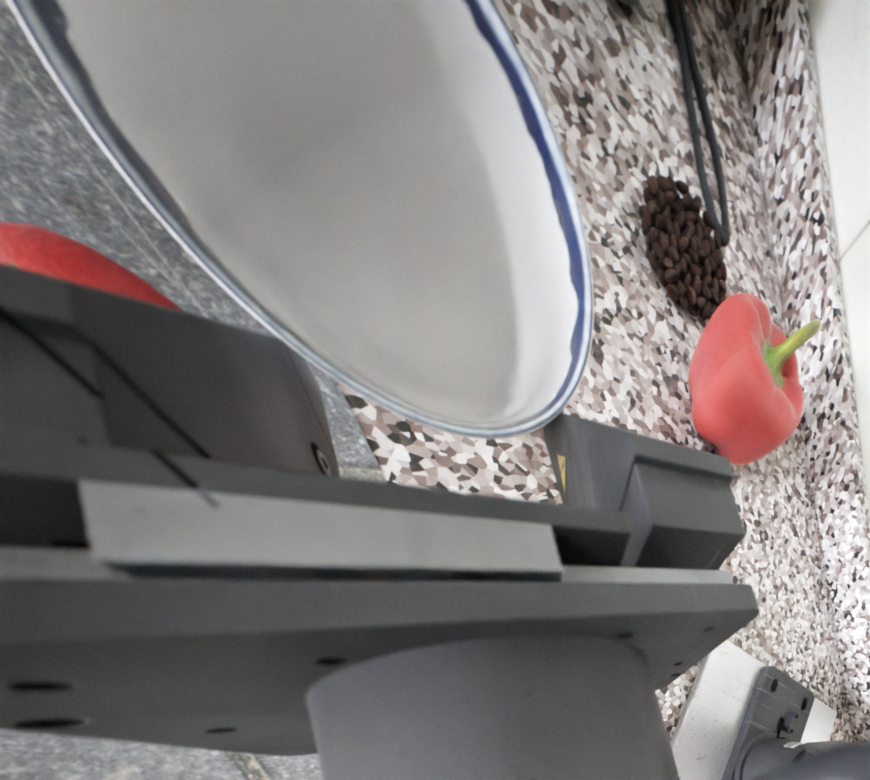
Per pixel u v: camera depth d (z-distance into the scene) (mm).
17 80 104
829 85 229
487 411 130
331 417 146
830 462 307
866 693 371
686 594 61
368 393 74
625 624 58
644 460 65
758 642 307
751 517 290
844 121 230
